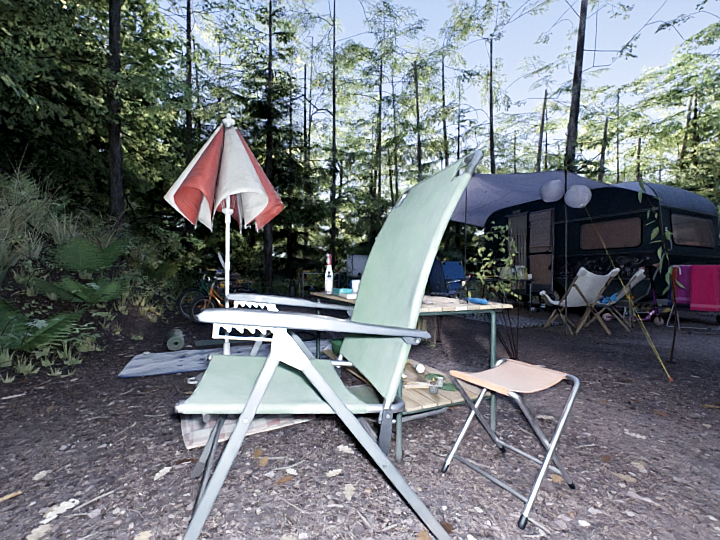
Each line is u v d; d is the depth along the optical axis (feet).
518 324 16.236
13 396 6.342
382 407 2.727
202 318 2.145
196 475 3.902
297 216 39.139
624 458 4.371
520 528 3.122
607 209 19.210
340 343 7.423
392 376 2.741
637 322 17.467
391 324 3.410
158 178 30.219
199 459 3.922
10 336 8.294
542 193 13.660
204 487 2.708
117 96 22.070
